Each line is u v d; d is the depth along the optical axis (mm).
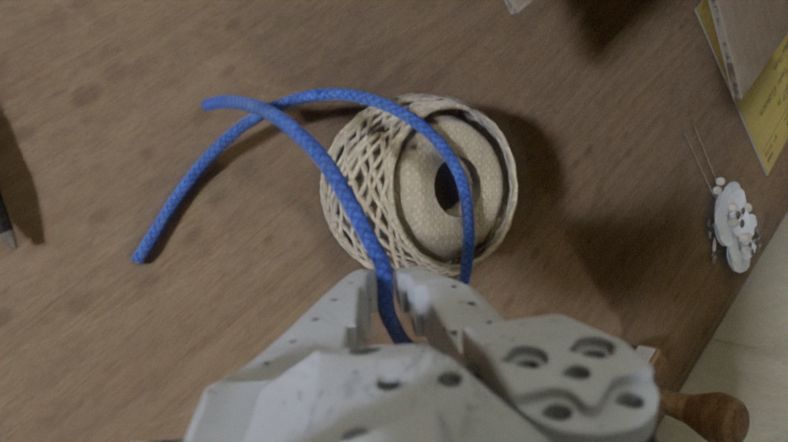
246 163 230
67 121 195
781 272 444
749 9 257
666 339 394
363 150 213
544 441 67
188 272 218
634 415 73
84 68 197
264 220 234
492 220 230
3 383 187
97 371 202
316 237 247
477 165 225
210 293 223
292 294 242
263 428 80
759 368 390
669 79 387
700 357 422
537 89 318
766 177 464
